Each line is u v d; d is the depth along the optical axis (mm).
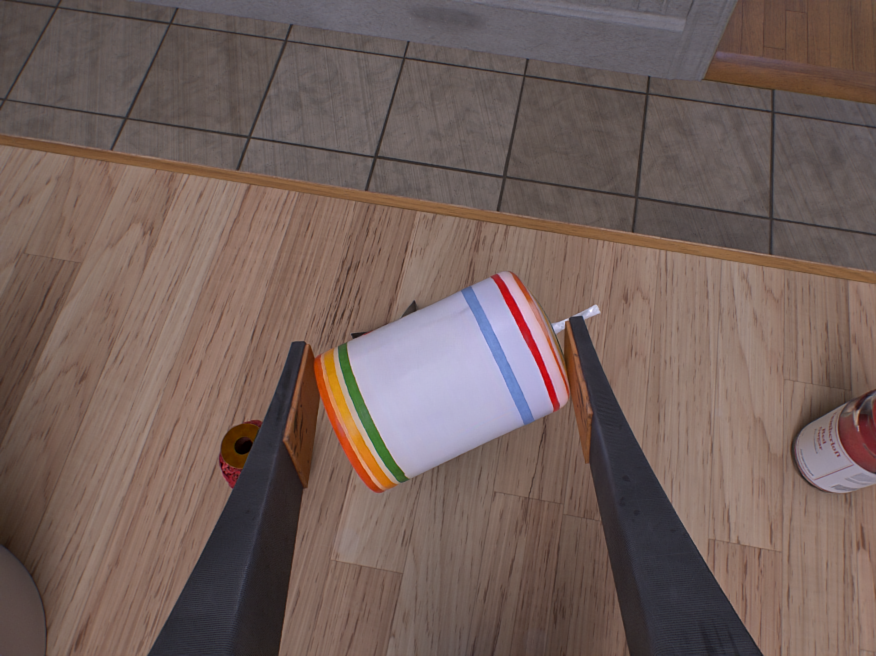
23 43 1701
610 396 149
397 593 370
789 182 1575
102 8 1748
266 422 151
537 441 403
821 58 1716
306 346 172
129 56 1689
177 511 385
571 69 1692
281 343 424
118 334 425
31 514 383
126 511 385
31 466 393
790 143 1616
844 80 1684
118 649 358
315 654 358
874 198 1561
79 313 430
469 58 1701
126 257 445
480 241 453
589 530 384
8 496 387
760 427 408
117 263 443
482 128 1621
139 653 357
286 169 1569
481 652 360
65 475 392
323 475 394
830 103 1663
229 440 329
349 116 1628
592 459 152
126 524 382
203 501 387
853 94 1669
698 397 414
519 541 381
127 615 364
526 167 1580
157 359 419
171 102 1637
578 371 157
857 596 373
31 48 1695
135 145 1589
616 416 144
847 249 1510
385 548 379
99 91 1647
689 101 1659
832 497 393
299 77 1671
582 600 370
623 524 124
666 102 1657
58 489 389
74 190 464
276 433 148
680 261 450
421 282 441
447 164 1582
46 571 372
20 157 473
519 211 1535
